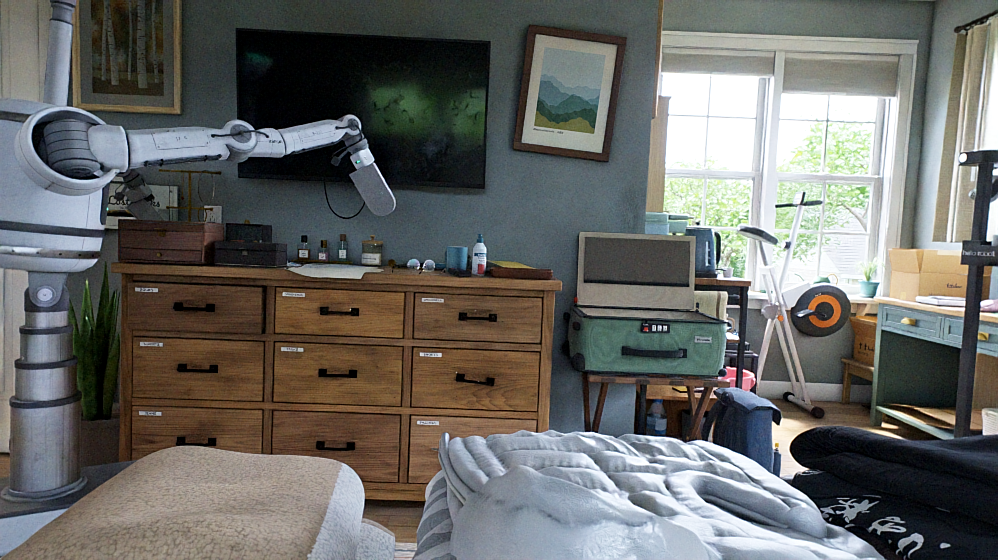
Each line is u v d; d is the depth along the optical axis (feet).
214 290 7.163
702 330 7.505
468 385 7.380
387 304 7.311
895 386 12.285
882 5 13.695
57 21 5.785
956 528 1.412
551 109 8.721
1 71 8.699
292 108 8.157
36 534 1.549
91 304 8.318
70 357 6.027
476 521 1.089
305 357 7.338
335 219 8.851
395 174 8.276
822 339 14.127
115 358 8.172
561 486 0.932
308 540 1.575
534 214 8.879
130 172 7.735
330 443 7.403
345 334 7.327
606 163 8.846
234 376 7.342
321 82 8.118
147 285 7.151
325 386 7.361
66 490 5.967
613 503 0.915
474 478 1.622
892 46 13.708
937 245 13.242
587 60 8.659
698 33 13.617
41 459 5.818
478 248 7.716
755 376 12.660
